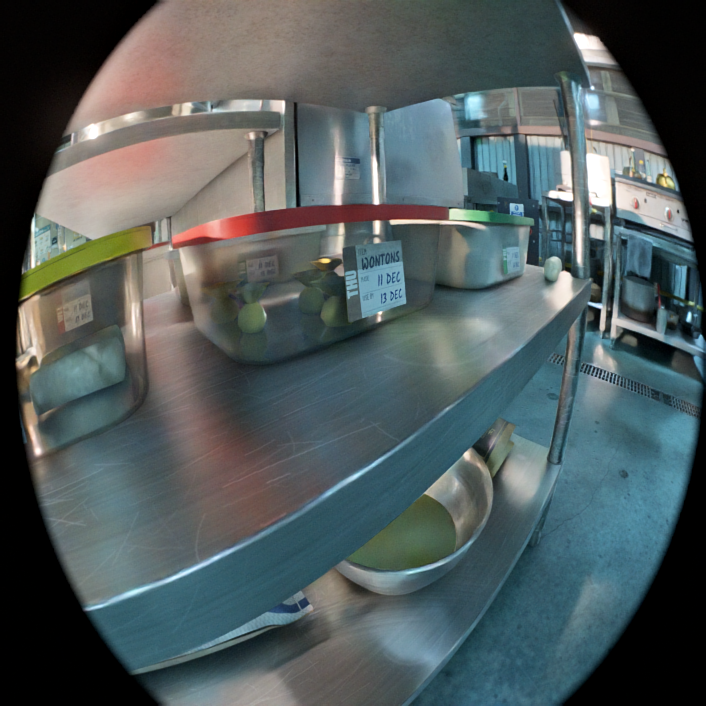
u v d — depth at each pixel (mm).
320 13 295
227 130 574
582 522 617
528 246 2128
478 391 160
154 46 238
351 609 353
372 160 763
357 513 112
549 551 580
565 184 2015
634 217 1344
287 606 311
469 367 175
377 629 325
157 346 242
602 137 1899
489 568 381
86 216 802
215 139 611
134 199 937
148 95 361
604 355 1494
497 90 4633
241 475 107
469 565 394
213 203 1159
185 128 505
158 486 97
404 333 231
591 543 551
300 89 558
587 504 662
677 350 1430
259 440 126
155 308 394
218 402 154
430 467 140
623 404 1032
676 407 889
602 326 1708
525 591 511
